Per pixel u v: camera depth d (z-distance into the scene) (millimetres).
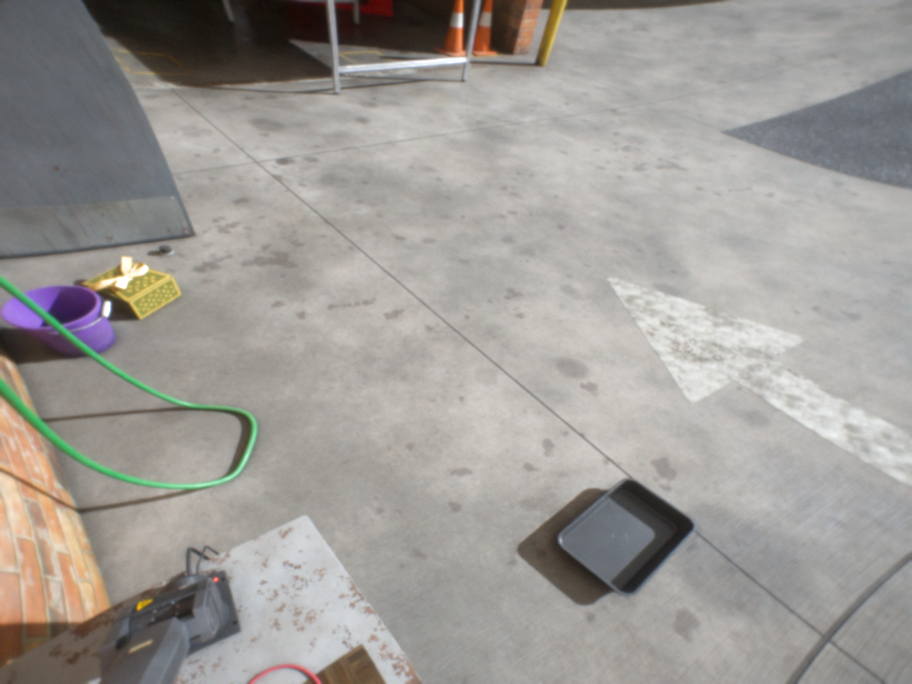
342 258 2471
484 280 2466
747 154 3958
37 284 2119
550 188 3222
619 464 1779
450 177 3187
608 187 3318
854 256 2985
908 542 1697
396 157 3307
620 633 1387
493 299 2368
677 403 2016
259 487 1579
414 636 1327
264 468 1627
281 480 1603
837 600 1533
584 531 1584
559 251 2716
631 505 1667
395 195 2957
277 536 748
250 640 651
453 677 1275
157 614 539
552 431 1851
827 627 1480
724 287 2633
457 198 3008
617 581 1483
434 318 2229
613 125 4130
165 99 3538
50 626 1050
